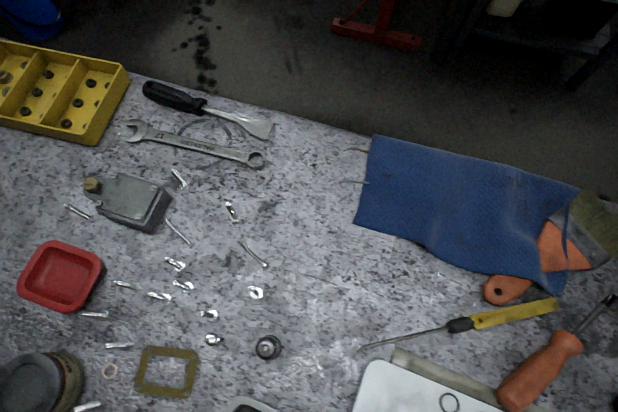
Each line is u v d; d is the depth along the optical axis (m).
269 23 1.780
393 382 0.365
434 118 1.555
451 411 0.354
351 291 0.405
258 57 1.697
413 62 1.674
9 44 0.517
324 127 0.490
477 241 0.420
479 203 0.439
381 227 0.431
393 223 0.433
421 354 0.379
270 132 0.486
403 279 0.410
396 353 0.379
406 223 0.431
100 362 0.380
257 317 0.396
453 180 0.440
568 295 0.400
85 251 0.408
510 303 0.398
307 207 0.444
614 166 1.457
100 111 0.473
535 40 1.458
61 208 0.448
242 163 0.463
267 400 0.365
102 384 0.372
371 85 1.626
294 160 0.469
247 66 1.677
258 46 1.723
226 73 1.663
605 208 0.419
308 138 0.482
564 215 0.417
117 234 0.434
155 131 0.482
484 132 1.526
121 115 0.500
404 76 1.644
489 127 1.535
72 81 0.500
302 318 0.395
